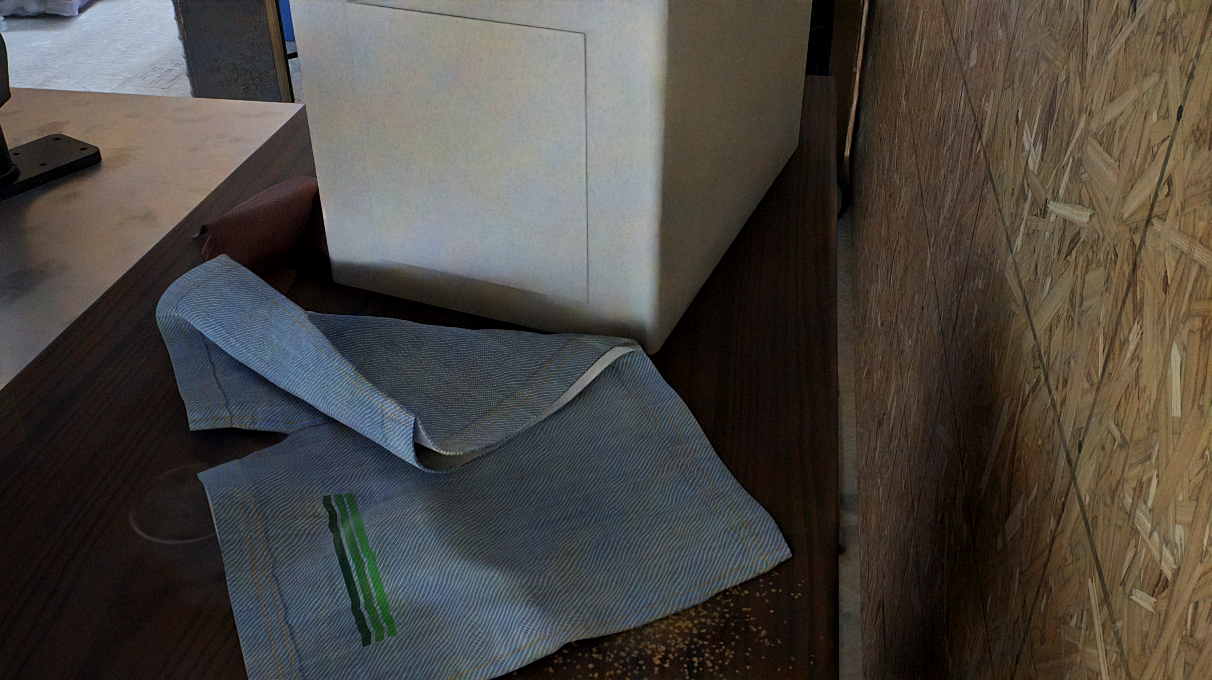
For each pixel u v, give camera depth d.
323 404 0.611
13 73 3.461
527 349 0.657
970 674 0.813
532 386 0.640
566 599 0.508
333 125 0.691
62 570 0.536
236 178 0.904
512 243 0.682
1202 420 0.431
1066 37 0.703
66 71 3.475
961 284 1.007
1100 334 0.573
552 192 0.651
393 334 0.676
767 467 0.600
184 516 0.568
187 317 0.693
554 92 0.616
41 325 0.772
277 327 0.660
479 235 0.688
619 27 0.583
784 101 0.869
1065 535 0.603
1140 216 0.527
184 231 0.828
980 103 0.995
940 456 1.034
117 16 3.943
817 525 0.562
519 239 0.678
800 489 0.585
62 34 3.777
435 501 0.555
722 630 0.504
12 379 0.670
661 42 0.580
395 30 0.636
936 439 1.066
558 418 0.630
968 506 0.879
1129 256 0.538
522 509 0.567
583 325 0.695
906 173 1.534
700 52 0.640
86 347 0.698
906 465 1.260
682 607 0.513
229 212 0.824
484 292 0.713
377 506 0.563
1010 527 0.731
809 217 0.846
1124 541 0.508
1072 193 0.654
